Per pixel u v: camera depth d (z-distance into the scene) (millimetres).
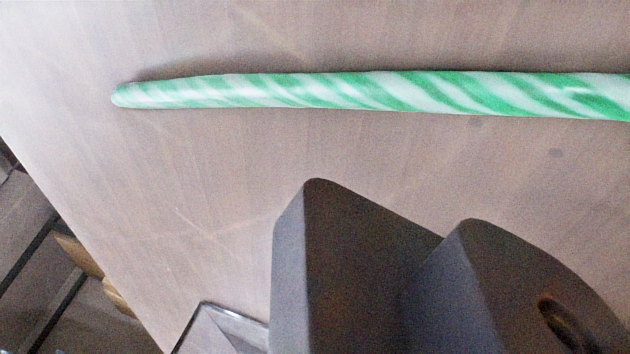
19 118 213
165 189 212
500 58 102
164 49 141
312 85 119
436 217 153
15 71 183
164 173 201
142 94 148
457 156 129
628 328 160
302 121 142
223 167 179
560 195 126
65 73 171
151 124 175
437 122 123
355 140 140
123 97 153
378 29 108
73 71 168
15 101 202
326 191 52
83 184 243
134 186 222
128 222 260
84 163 223
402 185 147
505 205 137
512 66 103
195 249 254
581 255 141
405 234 54
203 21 127
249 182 181
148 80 156
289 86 122
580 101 93
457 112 106
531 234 142
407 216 159
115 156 206
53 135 213
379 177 149
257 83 127
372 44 112
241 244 227
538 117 110
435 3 98
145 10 132
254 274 250
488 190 135
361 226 50
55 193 268
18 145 236
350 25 110
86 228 295
